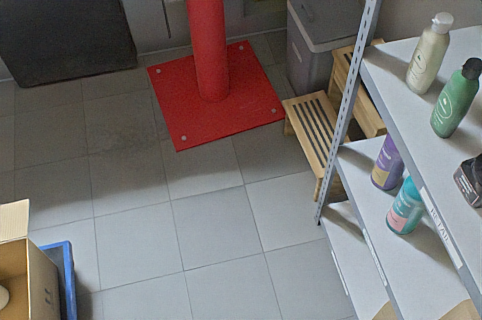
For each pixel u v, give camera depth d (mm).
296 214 1970
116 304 1793
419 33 1719
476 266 873
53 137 2190
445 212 930
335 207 1873
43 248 1736
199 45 1959
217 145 2152
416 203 1196
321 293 1801
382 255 1328
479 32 1176
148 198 2020
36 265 1495
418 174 982
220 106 2246
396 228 1335
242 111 2229
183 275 1846
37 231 1951
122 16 2091
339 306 1775
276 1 2386
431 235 1356
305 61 1985
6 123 2235
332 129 1905
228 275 1843
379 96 1087
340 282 1822
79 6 1997
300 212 1974
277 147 2141
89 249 1907
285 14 2442
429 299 1264
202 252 1893
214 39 1929
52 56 2180
